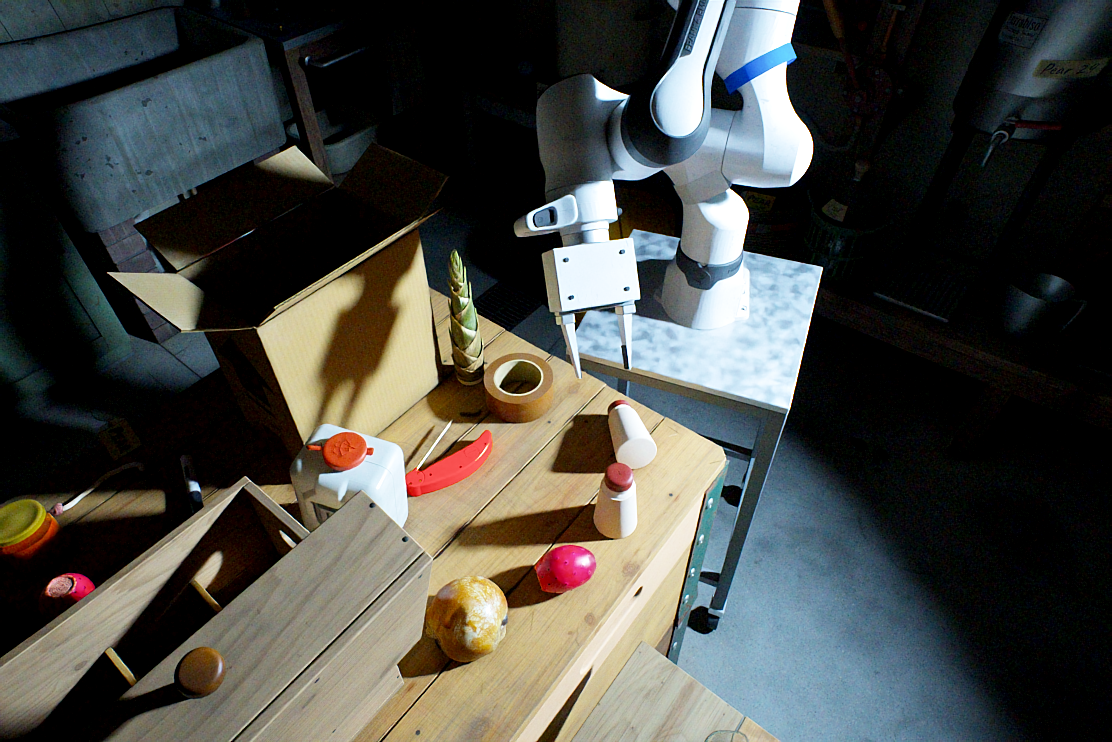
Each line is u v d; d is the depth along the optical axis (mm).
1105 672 1693
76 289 2252
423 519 1011
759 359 1283
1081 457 2100
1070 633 1748
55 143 2023
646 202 2422
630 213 2379
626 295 893
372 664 549
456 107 3478
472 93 2961
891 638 1738
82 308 2299
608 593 921
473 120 3037
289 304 822
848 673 1683
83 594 888
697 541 1160
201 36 2555
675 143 793
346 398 1027
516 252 2923
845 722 1609
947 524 1954
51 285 2199
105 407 2388
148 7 2591
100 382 2473
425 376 1157
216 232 975
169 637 776
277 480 1071
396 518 947
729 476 2091
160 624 757
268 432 1084
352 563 481
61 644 672
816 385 2335
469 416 1146
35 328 2218
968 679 1671
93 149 2101
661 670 912
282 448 1083
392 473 880
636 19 2416
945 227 2511
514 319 2640
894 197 2566
